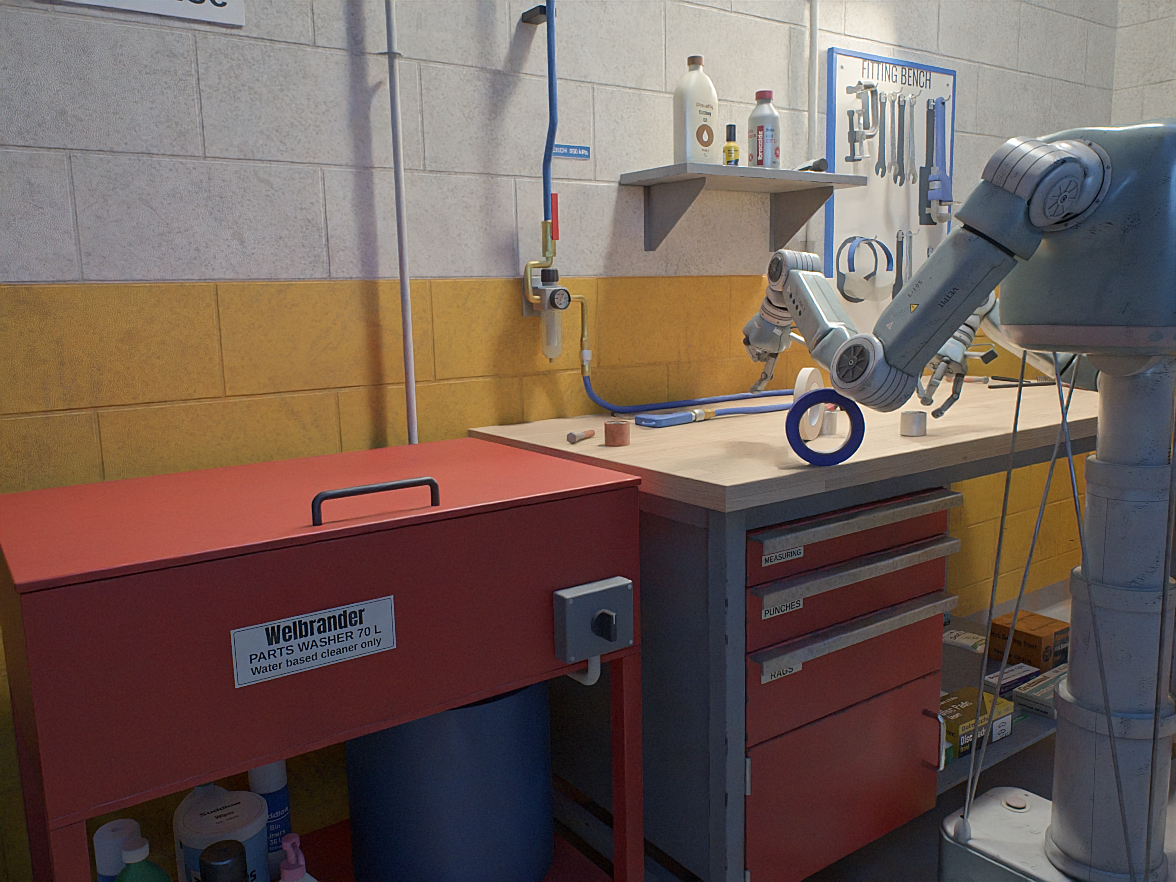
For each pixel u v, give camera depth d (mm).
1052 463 1538
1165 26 3052
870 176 2507
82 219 1469
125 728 1026
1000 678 1571
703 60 1997
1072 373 1654
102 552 1051
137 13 1480
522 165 1912
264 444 1674
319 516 1151
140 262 1524
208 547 1062
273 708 1120
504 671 1307
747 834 1463
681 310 2202
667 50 2090
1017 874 1514
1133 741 1405
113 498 1338
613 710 1468
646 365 2160
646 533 1582
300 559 1118
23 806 1517
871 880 1871
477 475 1446
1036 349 1330
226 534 1119
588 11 1960
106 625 1003
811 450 1422
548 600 1336
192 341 1584
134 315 1528
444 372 1864
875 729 1625
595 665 1371
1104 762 1425
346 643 1164
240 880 1280
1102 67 3150
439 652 1243
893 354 1274
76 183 1459
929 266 1259
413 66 1753
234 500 1307
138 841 1288
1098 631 1417
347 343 1741
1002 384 2413
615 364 2108
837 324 1399
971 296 1240
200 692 1068
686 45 2120
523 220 1928
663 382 2196
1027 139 1195
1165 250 1165
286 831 1565
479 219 1869
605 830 1748
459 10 1793
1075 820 1470
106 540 1104
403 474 1468
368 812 1465
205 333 1595
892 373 1289
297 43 1627
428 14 1758
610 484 1372
